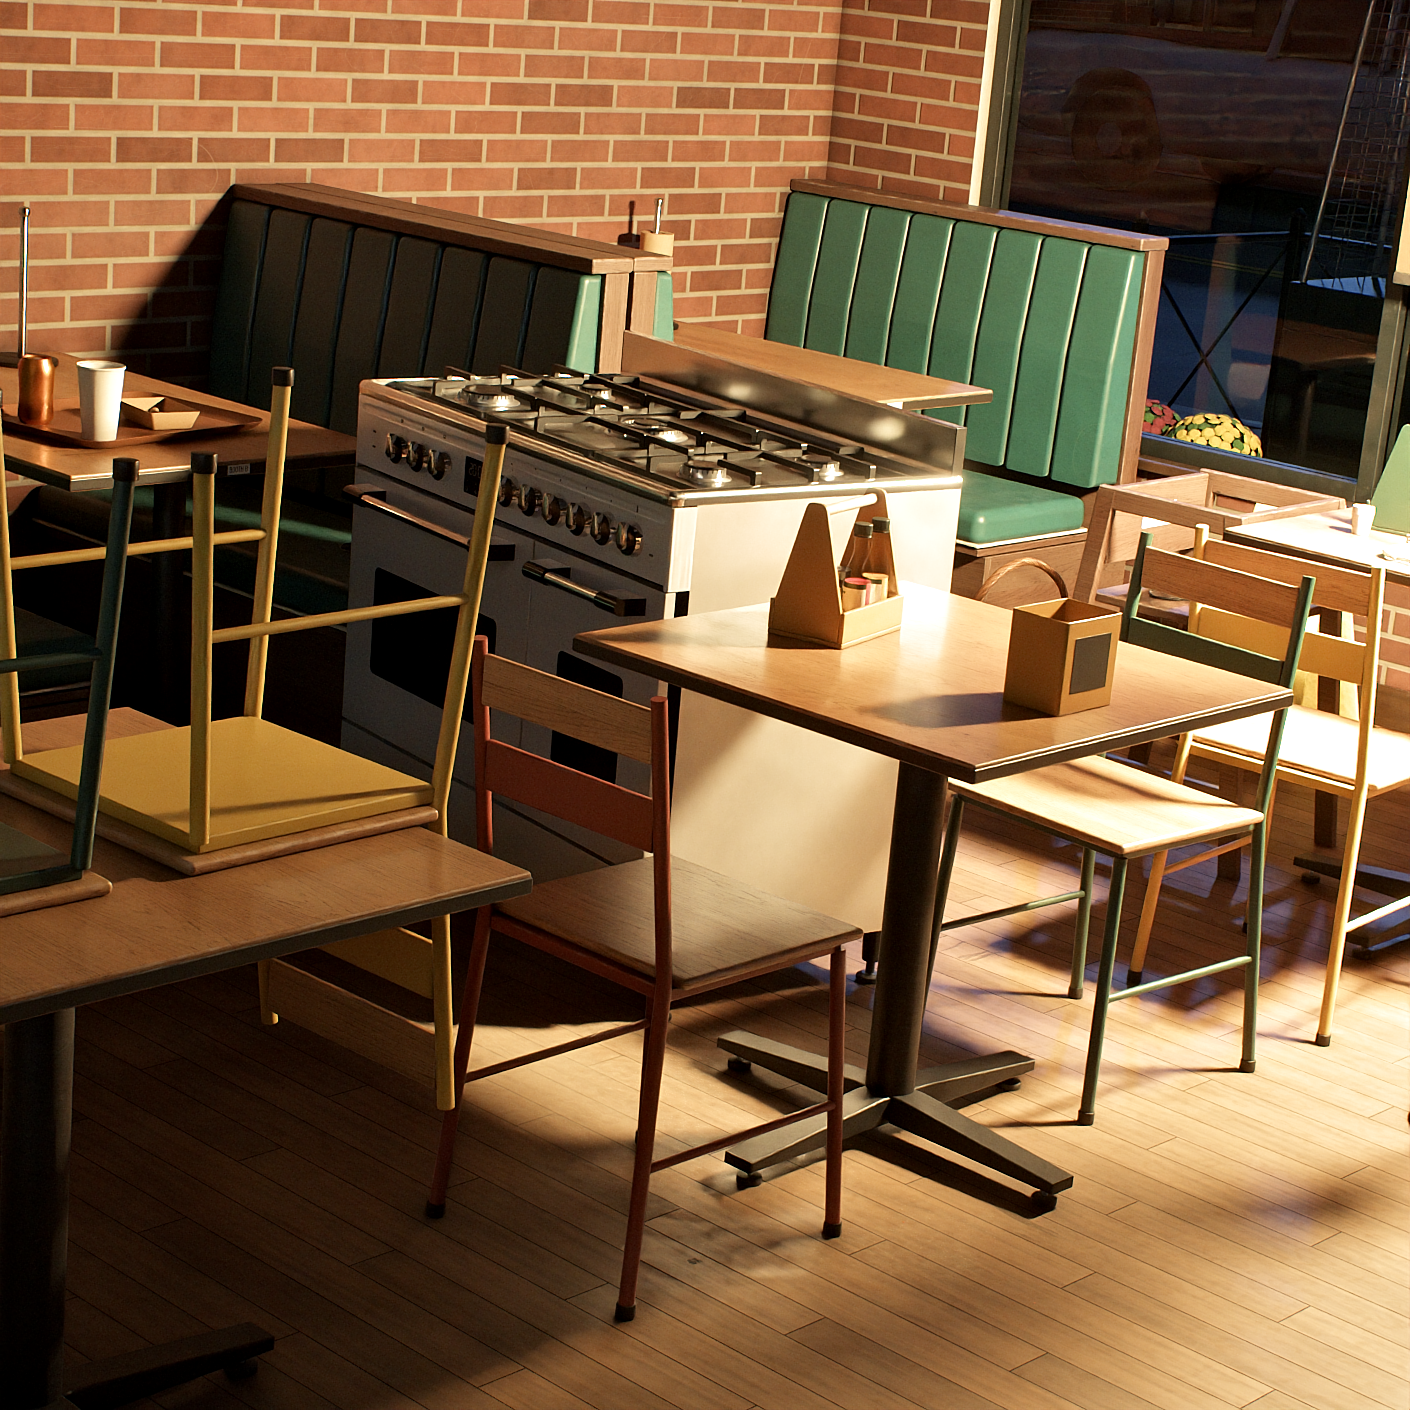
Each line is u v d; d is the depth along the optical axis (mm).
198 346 6581
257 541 5979
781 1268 4063
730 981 3900
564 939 3957
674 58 7443
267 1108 4431
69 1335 3711
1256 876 4819
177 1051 4612
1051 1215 4307
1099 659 4142
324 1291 3882
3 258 6162
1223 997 5260
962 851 5950
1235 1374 3882
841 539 4833
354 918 3086
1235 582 4823
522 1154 4350
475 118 7010
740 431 5275
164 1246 3967
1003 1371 3832
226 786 3353
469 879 3223
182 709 6207
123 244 6370
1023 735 3995
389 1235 4056
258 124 6553
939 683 4227
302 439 5587
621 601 4669
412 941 3528
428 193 6960
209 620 3082
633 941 3926
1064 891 5760
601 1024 4874
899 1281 4056
